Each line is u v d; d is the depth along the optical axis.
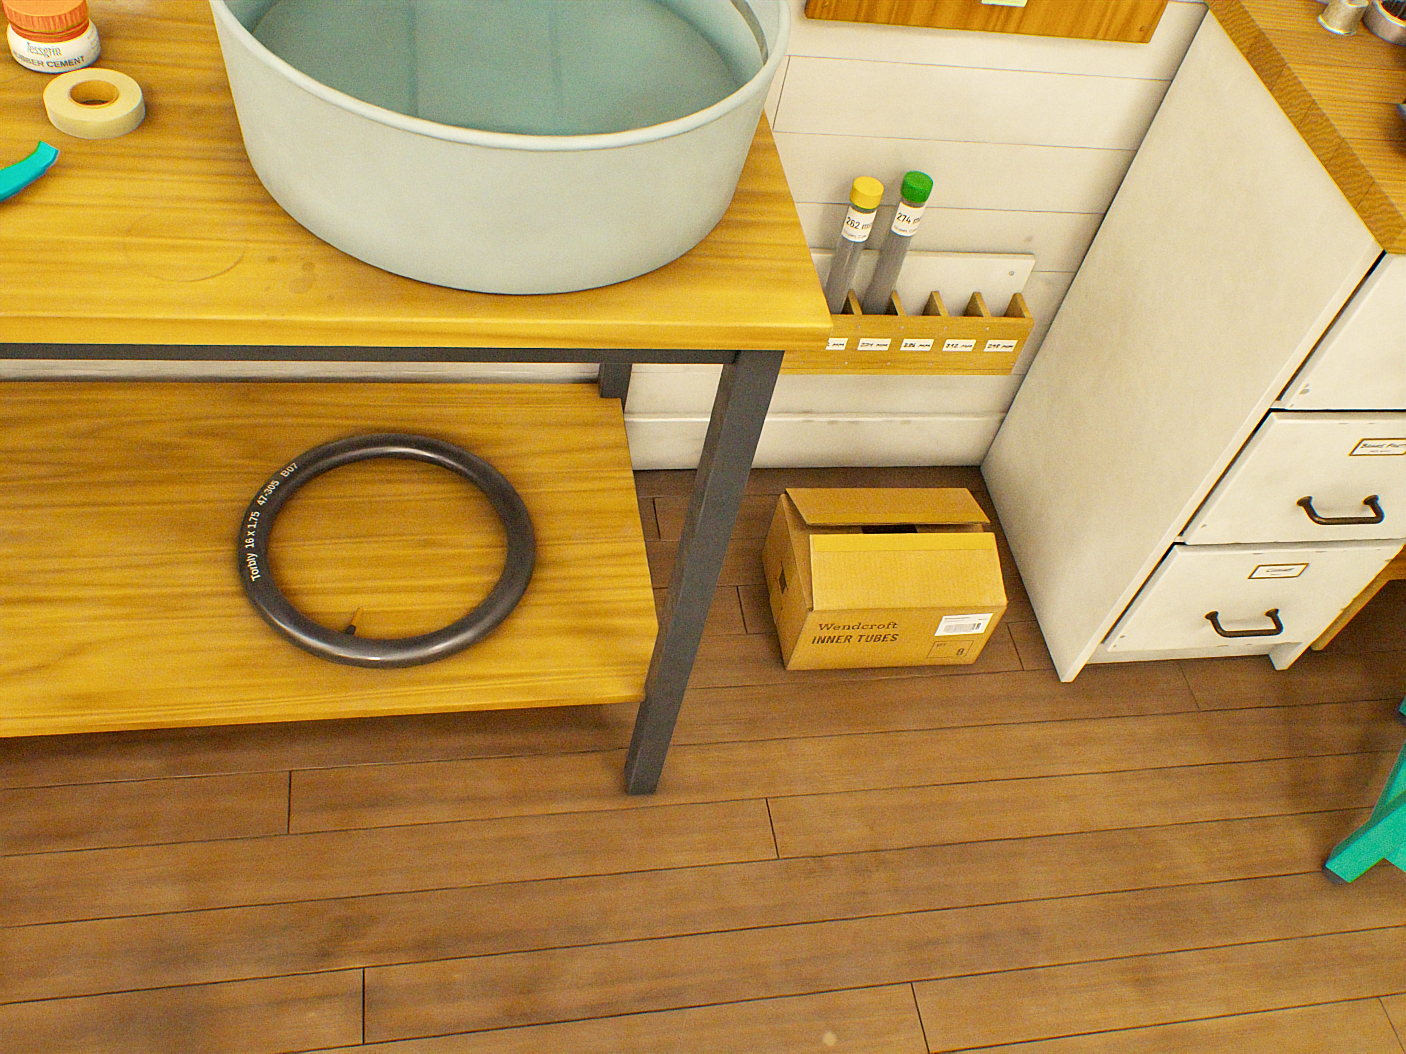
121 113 1.033
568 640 1.606
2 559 1.541
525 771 1.726
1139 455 1.747
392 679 1.530
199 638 1.520
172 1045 1.444
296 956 1.527
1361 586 1.852
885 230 1.795
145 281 0.947
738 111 0.965
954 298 1.899
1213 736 1.958
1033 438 2.038
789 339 1.052
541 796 1.708
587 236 0.964
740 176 1.152
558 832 1.680
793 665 1.888
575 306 1.009
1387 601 2.200
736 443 1.197
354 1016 1.496
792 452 2.119
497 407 1.829
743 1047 1.550
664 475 2.096
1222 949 1.739
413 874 1.613
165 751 1.658
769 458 2.122
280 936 1.538
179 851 1.581
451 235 0.944
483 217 0.929
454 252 0.958
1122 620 1.840
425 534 1.670
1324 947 1.767
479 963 1.558
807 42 1.543
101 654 1.486
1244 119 1.515
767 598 1.976
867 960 1.644
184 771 1.645
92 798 1.603
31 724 1.419
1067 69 1.635
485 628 1.567
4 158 1.003
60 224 0.968
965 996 1.636
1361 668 2.095
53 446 1.656
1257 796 1.904
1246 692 2.022
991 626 1.884
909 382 2.053
